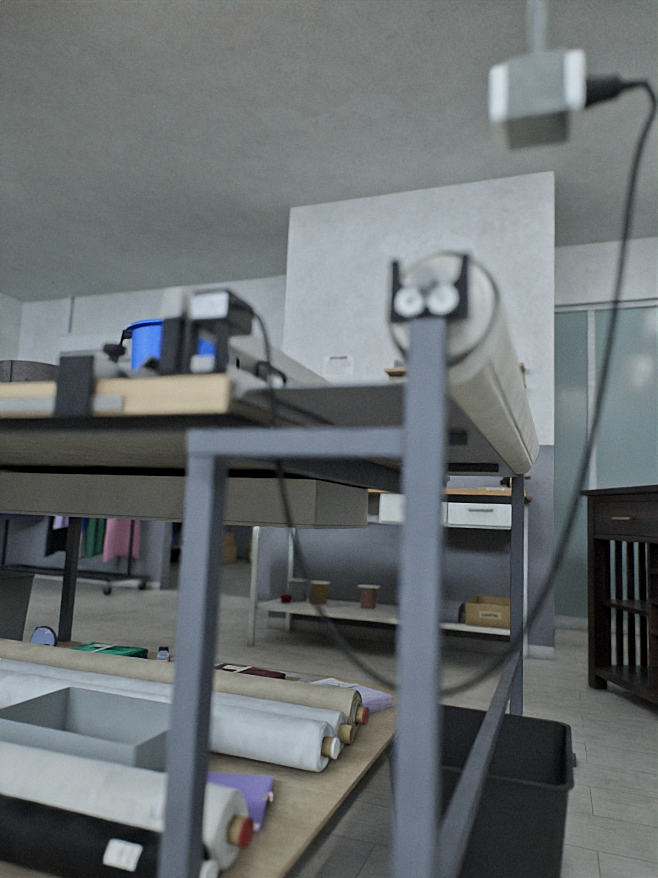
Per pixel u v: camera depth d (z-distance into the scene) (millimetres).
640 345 4579
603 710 2531
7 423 952
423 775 607
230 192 4213
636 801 1696
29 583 2582
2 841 965
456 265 748
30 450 1620
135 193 4282
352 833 1457
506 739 1514
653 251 4583
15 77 3167
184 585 804
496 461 1606
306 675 2242
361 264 4148
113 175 4062
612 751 2069
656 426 4473
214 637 814
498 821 1148
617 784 1803
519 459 1636
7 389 886
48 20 2785
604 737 2204
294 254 4333
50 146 3764
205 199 4322
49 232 4955
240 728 1438
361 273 4139
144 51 2948
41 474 2181
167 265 5520
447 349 677
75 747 1239
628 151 3562
